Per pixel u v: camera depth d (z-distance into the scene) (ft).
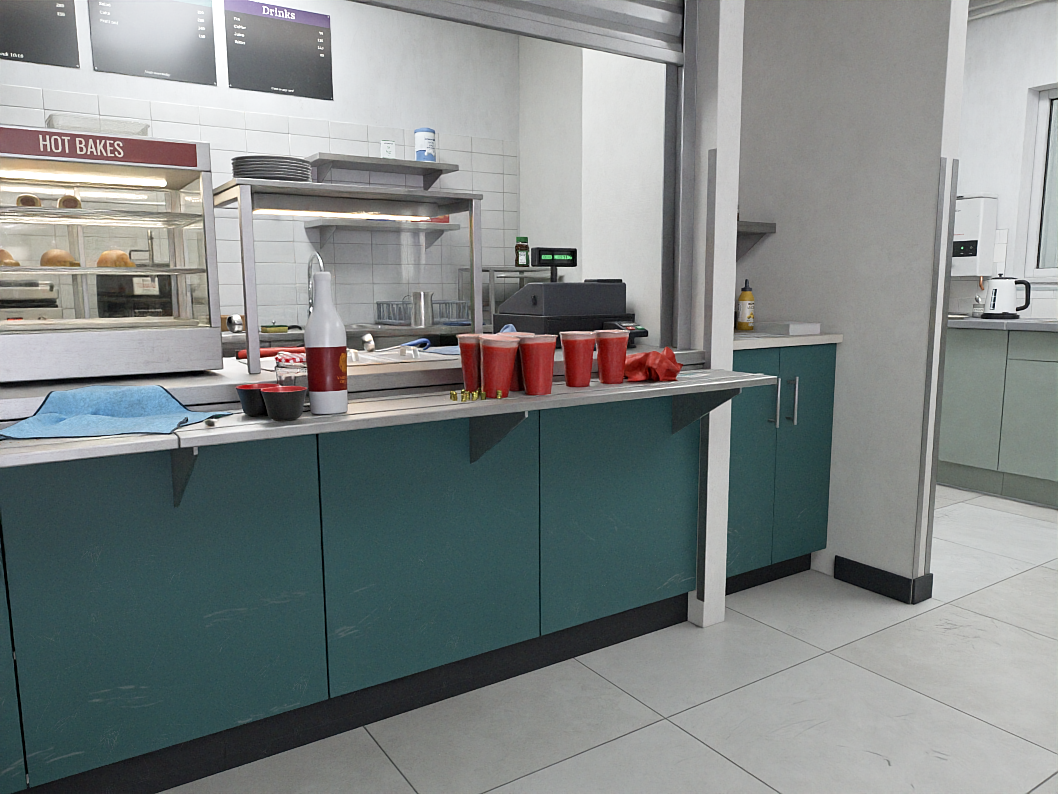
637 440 7.638
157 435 4.488
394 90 13.356
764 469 8.957
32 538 4.938
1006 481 13.232
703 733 6.368
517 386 6.262
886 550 9.117
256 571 5.741
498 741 6.273
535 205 14.535
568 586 7.377
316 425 4.881
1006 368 12.880
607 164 8.985
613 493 7.548
